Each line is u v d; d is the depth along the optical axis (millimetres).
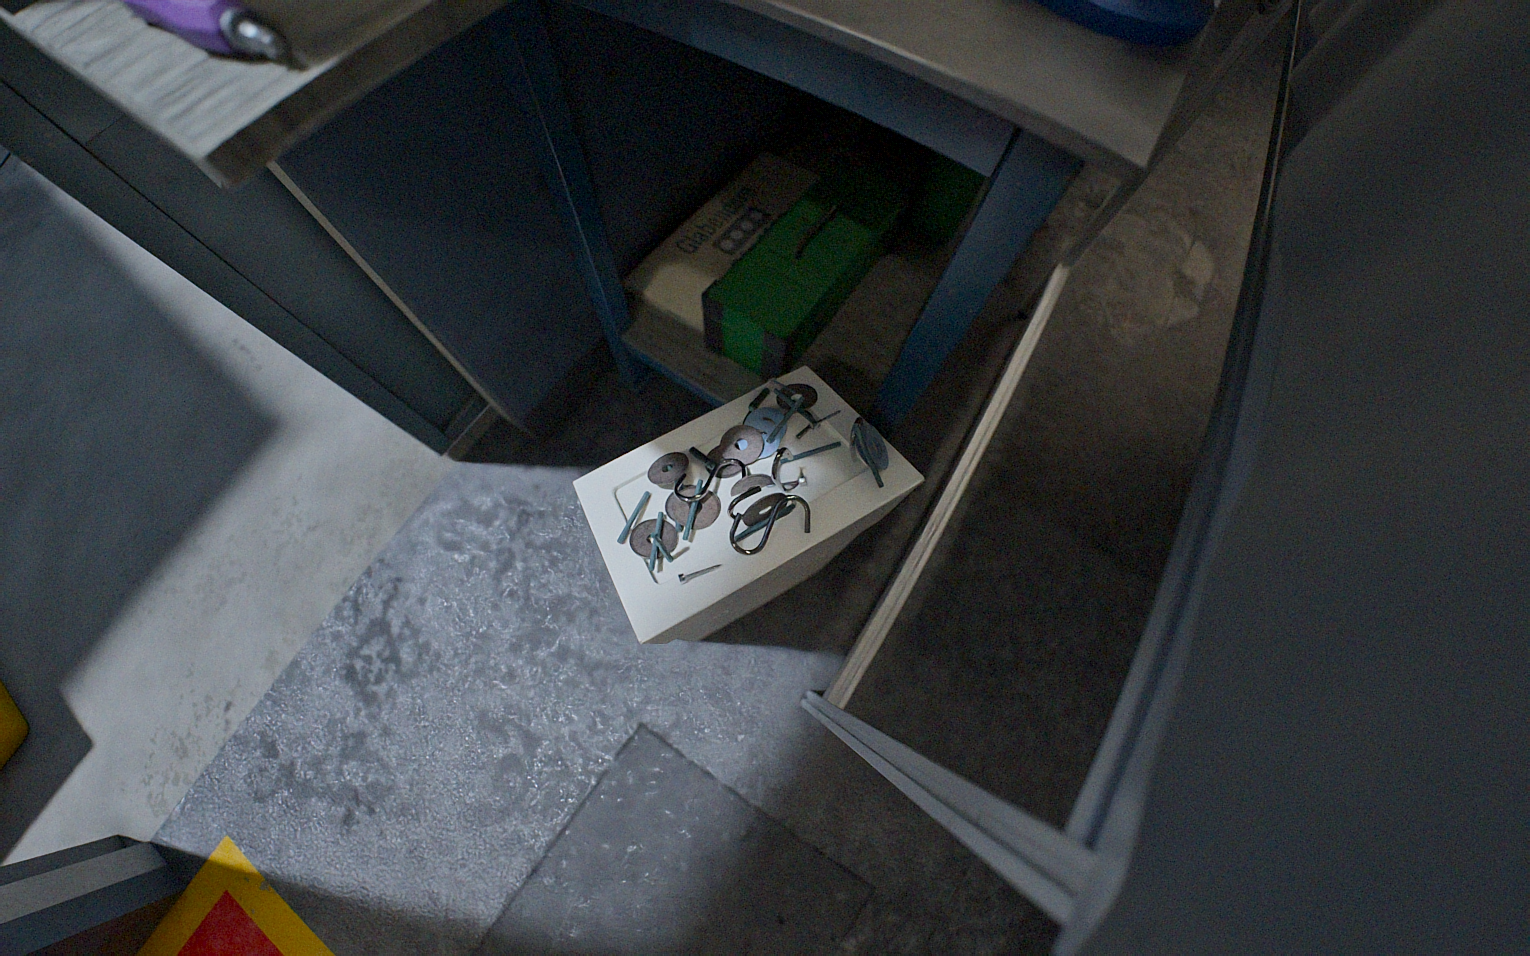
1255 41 598
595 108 695
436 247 620
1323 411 164
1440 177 152
